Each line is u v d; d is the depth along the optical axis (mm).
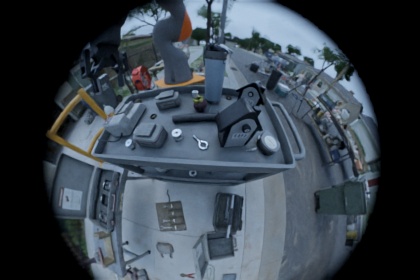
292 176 1124
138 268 471
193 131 310
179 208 886
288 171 1152
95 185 395
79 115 1410
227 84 1988
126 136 290
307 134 1583
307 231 762
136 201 854
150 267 523
